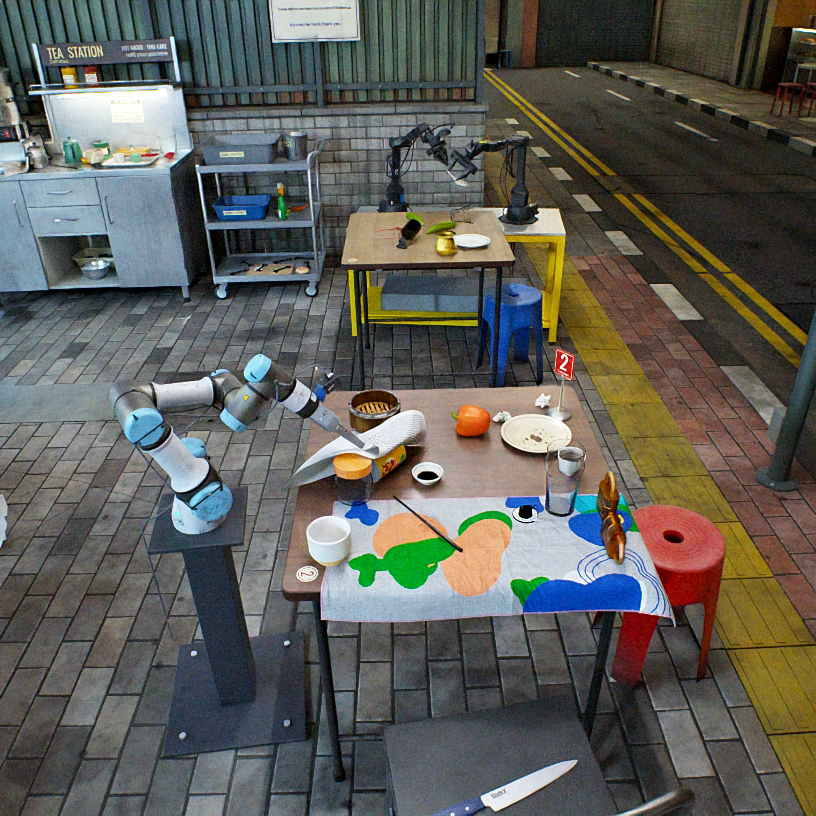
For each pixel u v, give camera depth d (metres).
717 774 1.814
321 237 4.906
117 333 4.263
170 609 2.347
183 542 1.648
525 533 1.517
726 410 3.381
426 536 1.514
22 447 3.203
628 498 2.814
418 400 2.013
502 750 1.383
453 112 4.663
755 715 1.959
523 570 1.421
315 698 2.041
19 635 2.248
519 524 1.543
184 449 1.470
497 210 4.079
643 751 1.876
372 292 4.352
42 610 2.343
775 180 7.377
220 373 1.584
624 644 2.009
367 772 1.842
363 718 1.981
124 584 2.446
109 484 2.948
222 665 1.930
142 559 2.554
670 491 2.853
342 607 1.386
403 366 3.827
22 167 4.291
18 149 4.334
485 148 3.484
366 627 2.270
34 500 2.860
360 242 3.269
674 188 7.086
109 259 4.789
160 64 4.561
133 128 4.598
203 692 2.046
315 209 4.708
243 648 1.908
